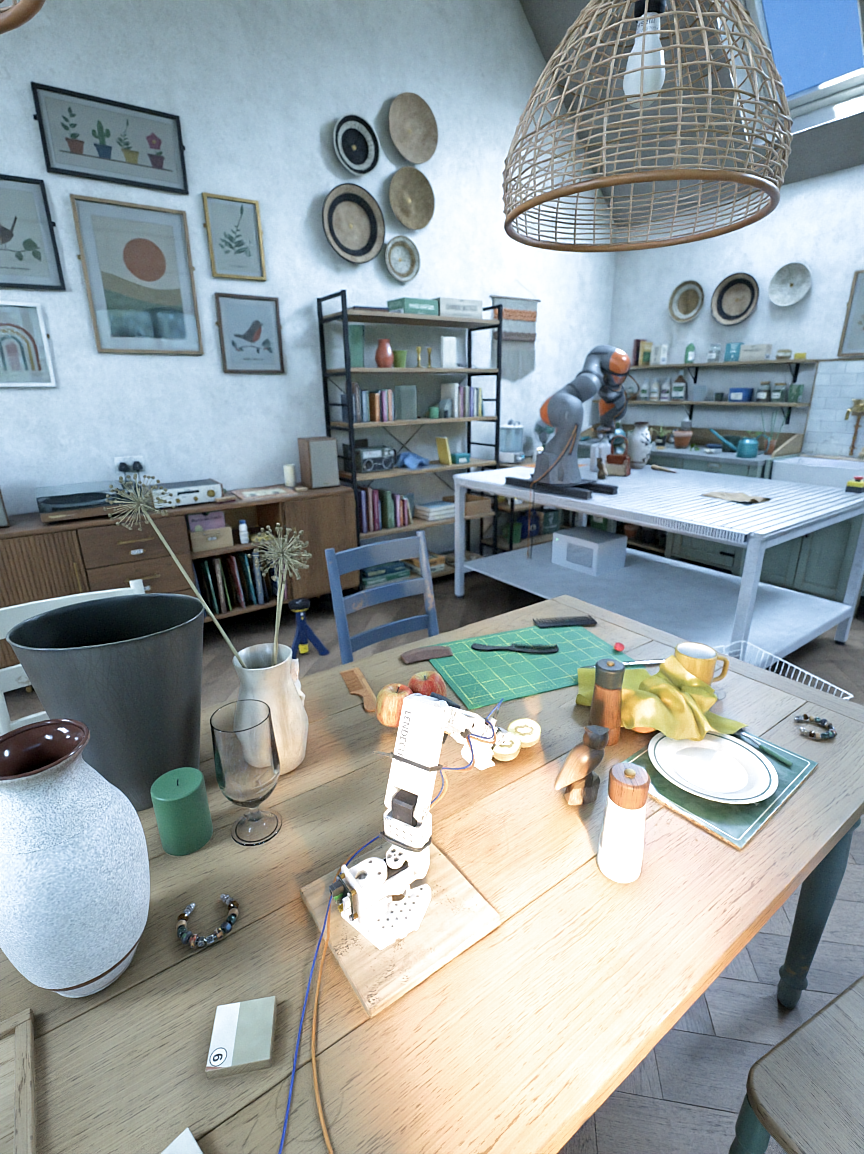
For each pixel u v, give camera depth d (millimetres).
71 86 2474
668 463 4036
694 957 624
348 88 3146
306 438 3310
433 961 612
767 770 892
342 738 1030
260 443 3378
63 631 881
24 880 500
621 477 3312
